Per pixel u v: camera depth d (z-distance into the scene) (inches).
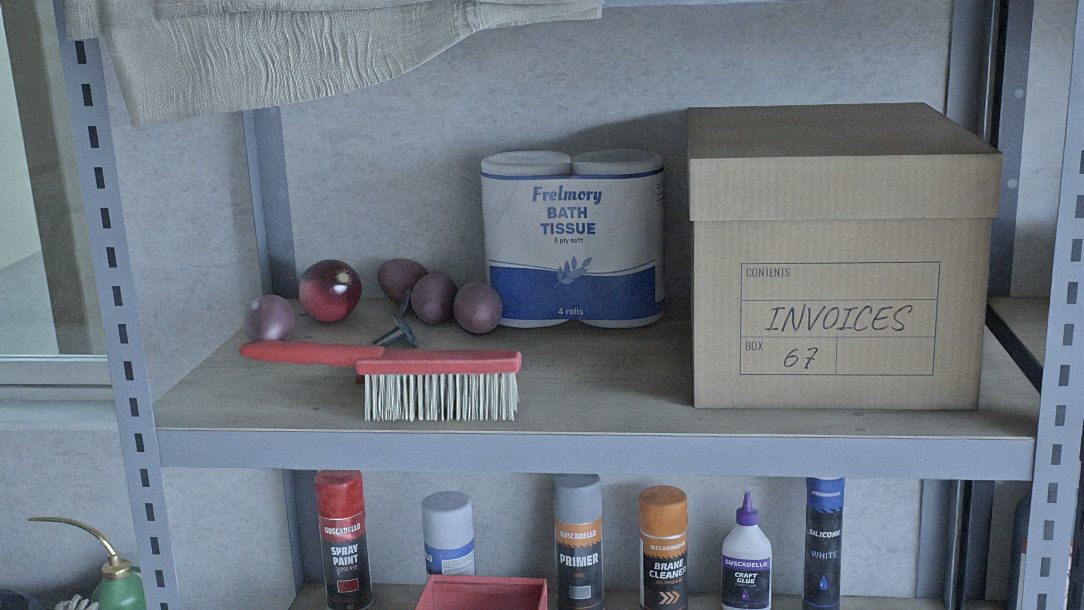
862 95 56.11
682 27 56.15
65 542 68.89
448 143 59.15
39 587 70.05
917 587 63.13
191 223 62.04
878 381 44.20
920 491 61.74
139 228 62.47
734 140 45.94
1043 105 55.29
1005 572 62.54
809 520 59.81
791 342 44.14
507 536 65.37
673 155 58.01
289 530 64.99
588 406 46.00
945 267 42.66
